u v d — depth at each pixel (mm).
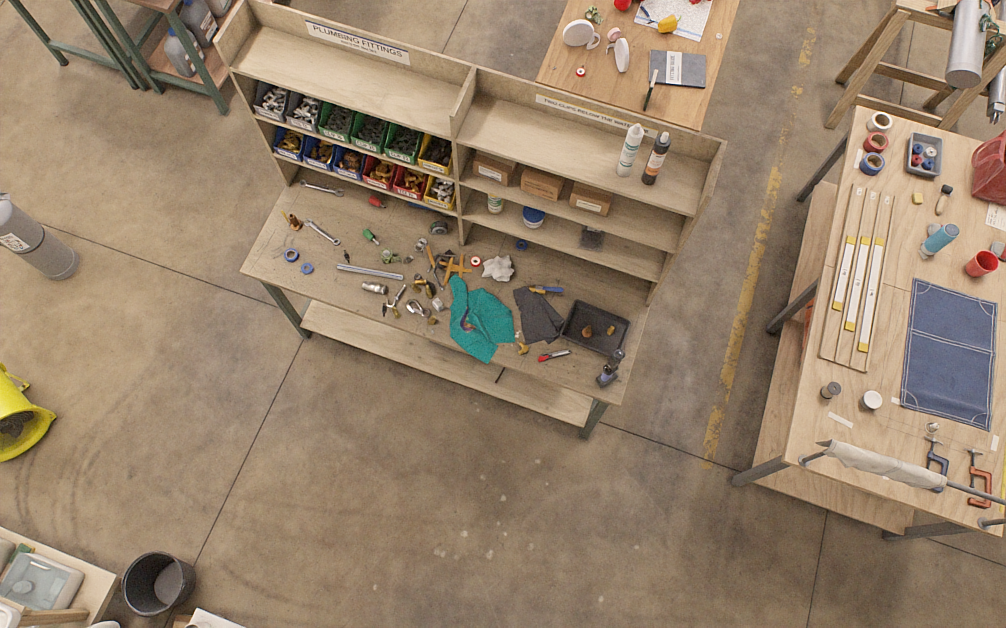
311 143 2892
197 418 3691
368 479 3595
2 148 4261
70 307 3900
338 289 2990
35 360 3787
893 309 3116
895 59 4638
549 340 2923
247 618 3350
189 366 3791
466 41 4623
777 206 4219
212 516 3515
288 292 3957
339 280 3005
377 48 2391
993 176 3207
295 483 3580
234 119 4369
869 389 2981
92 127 4328
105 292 3936
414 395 3758
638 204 2568
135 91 4430
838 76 4495
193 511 3521
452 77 2392
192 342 3840
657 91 3518
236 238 4073
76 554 3438
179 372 3778
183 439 3650
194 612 3355
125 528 3486
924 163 3364
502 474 3617
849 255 3186
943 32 4728
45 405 3700
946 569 3493
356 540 3487
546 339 2925
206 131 4333
